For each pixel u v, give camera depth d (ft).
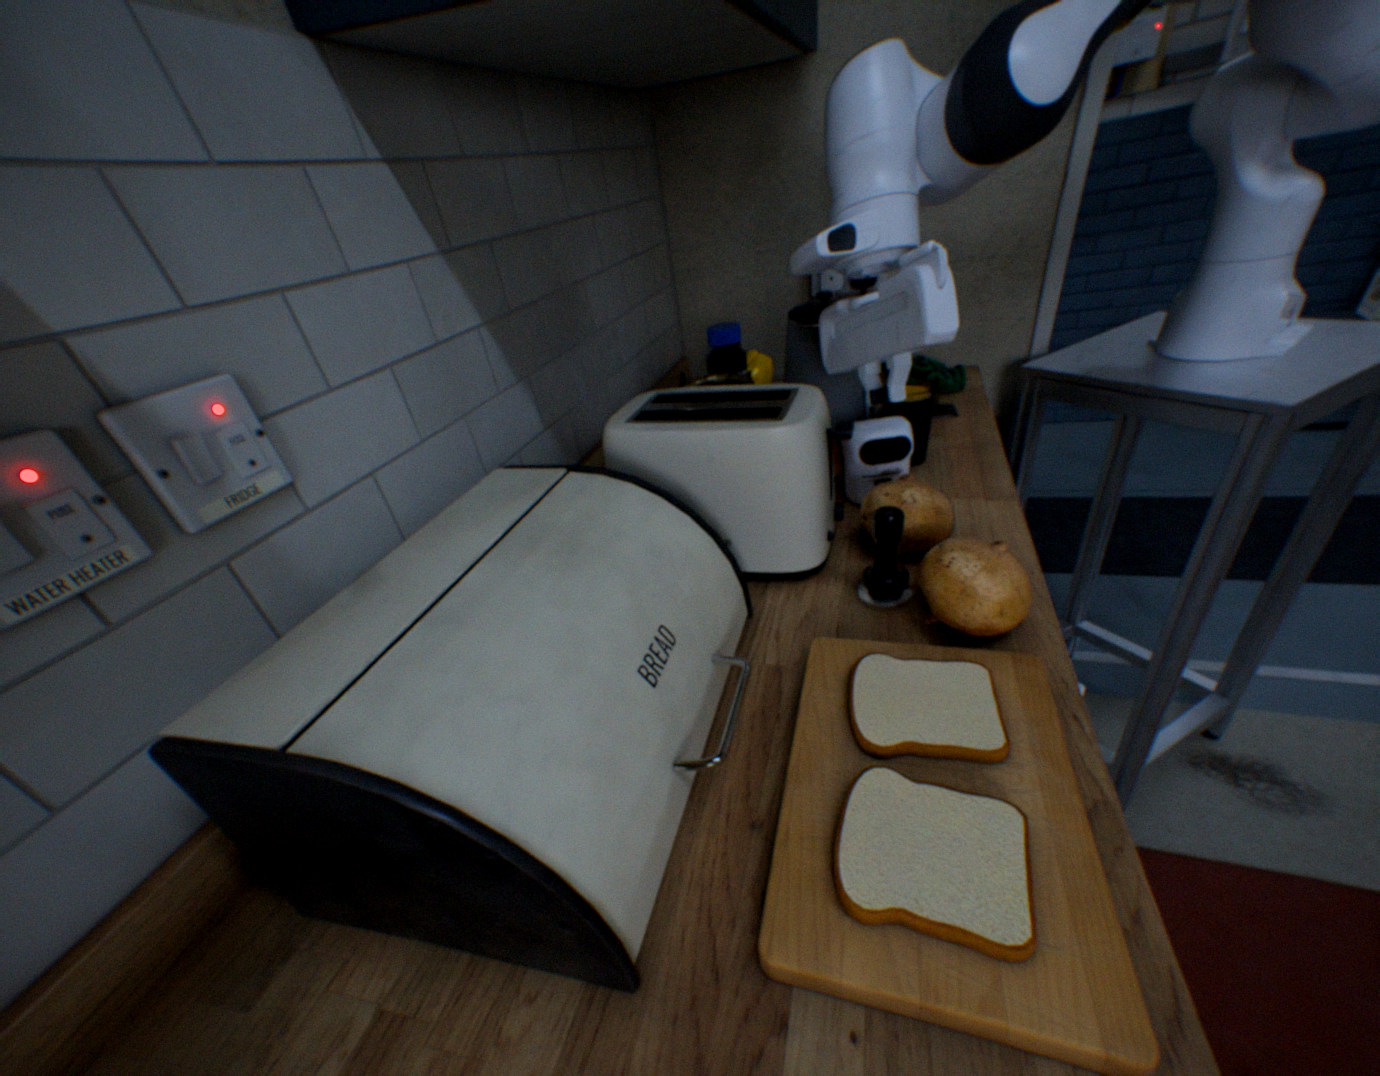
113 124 1.316
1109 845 1.388
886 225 2.004
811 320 2.968
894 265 2.145
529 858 1.088
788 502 2.161
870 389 2.296
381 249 1.921
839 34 3.486
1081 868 1.282
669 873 1.450
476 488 1.987
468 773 1.130
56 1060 1.276
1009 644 1.934
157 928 1.403
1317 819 4.426
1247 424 2.988
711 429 2.108
